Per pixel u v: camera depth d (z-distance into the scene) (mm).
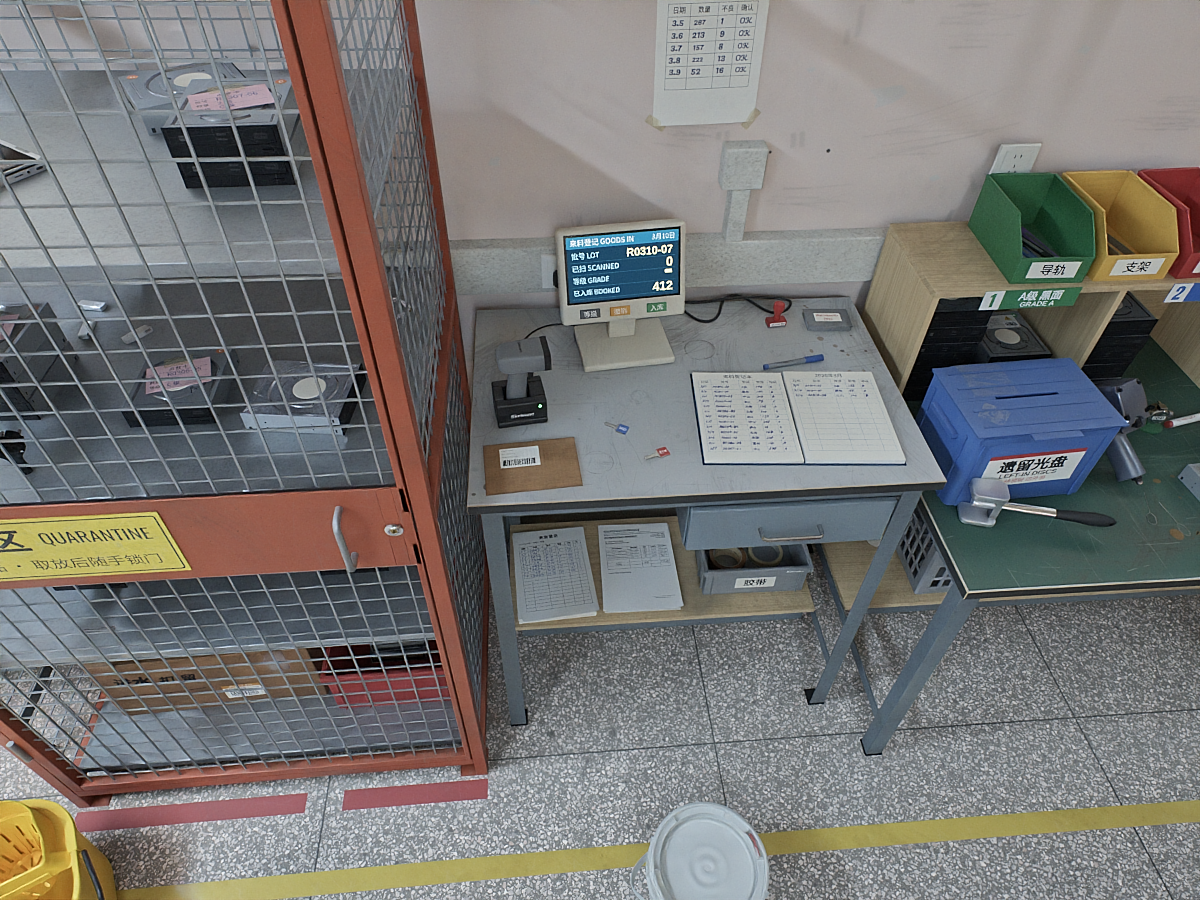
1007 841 1933
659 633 2318
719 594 2203
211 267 970
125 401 1341
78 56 1439
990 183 1657
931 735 2116
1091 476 1698
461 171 1652
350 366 1049
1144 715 2170
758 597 2198
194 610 1419
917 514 2413
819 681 2077
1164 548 1565
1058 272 1577
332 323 1571
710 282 1849
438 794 1984
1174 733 2136
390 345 1022
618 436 1545
